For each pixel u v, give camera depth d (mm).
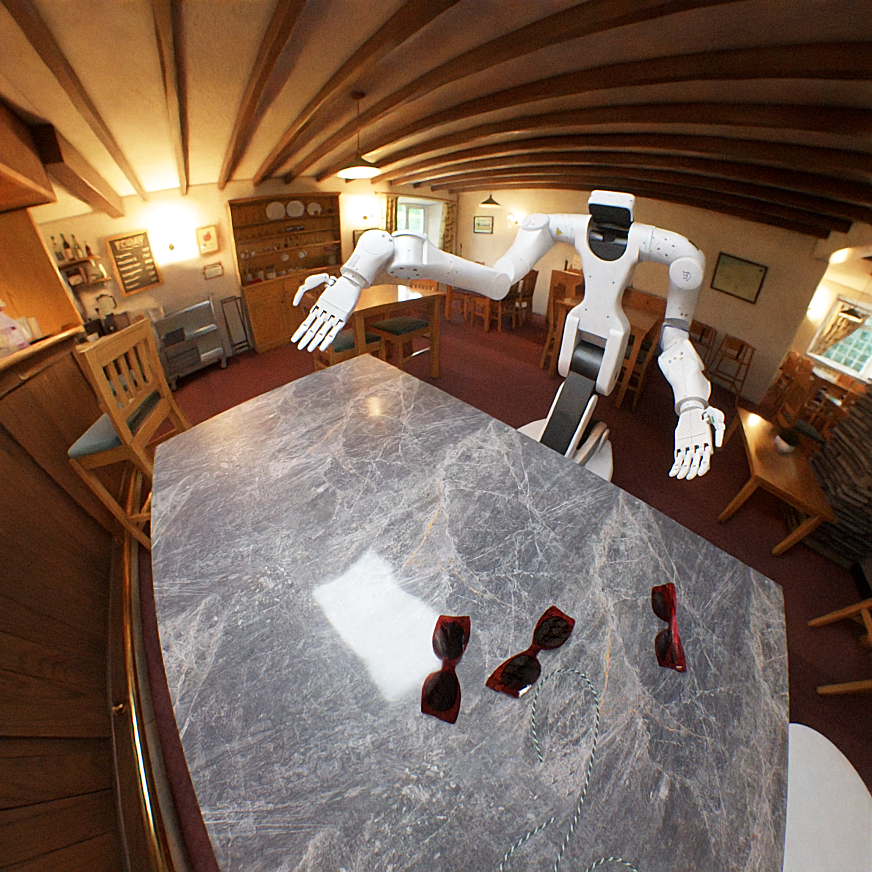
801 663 458
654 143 1099
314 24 458
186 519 416
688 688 202
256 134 1241
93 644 424
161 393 839
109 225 1325
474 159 2439
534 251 716
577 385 882
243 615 299
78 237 1153
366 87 960
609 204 497
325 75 790
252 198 2151
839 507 682
